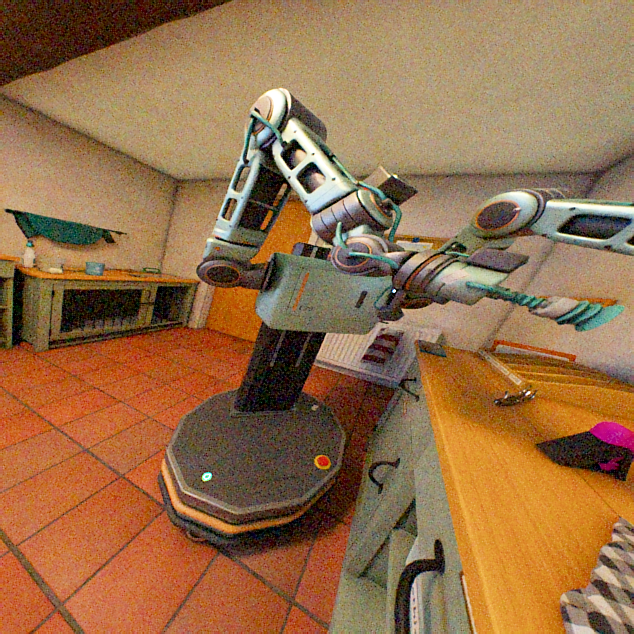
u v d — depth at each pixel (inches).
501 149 39.04
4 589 16.65
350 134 41.09
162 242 85.13
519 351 27.52
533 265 46.39
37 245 57.98
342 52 26.51
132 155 64.80
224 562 19.98
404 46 24.84
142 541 20.58
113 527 21.28
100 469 26.57
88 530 20.78
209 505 18.89
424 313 55.11
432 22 22.25
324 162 9.57
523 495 8.50
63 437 30.10
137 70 33.74
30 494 22.95
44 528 20.50
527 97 28.67
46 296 47.81
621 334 23.98
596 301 28.11
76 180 58.90
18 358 47.21
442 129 36.42
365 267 8.78
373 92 31.38
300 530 23.37
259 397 30.30
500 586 5.66
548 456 10.78
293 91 33.29
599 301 27.70
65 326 60.21
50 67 31.81
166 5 21.46
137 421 34.84
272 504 19.56
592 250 34.04
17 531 19.97
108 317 73.46
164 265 88.05
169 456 22.71
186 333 78.13
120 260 75.69
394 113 34.59
